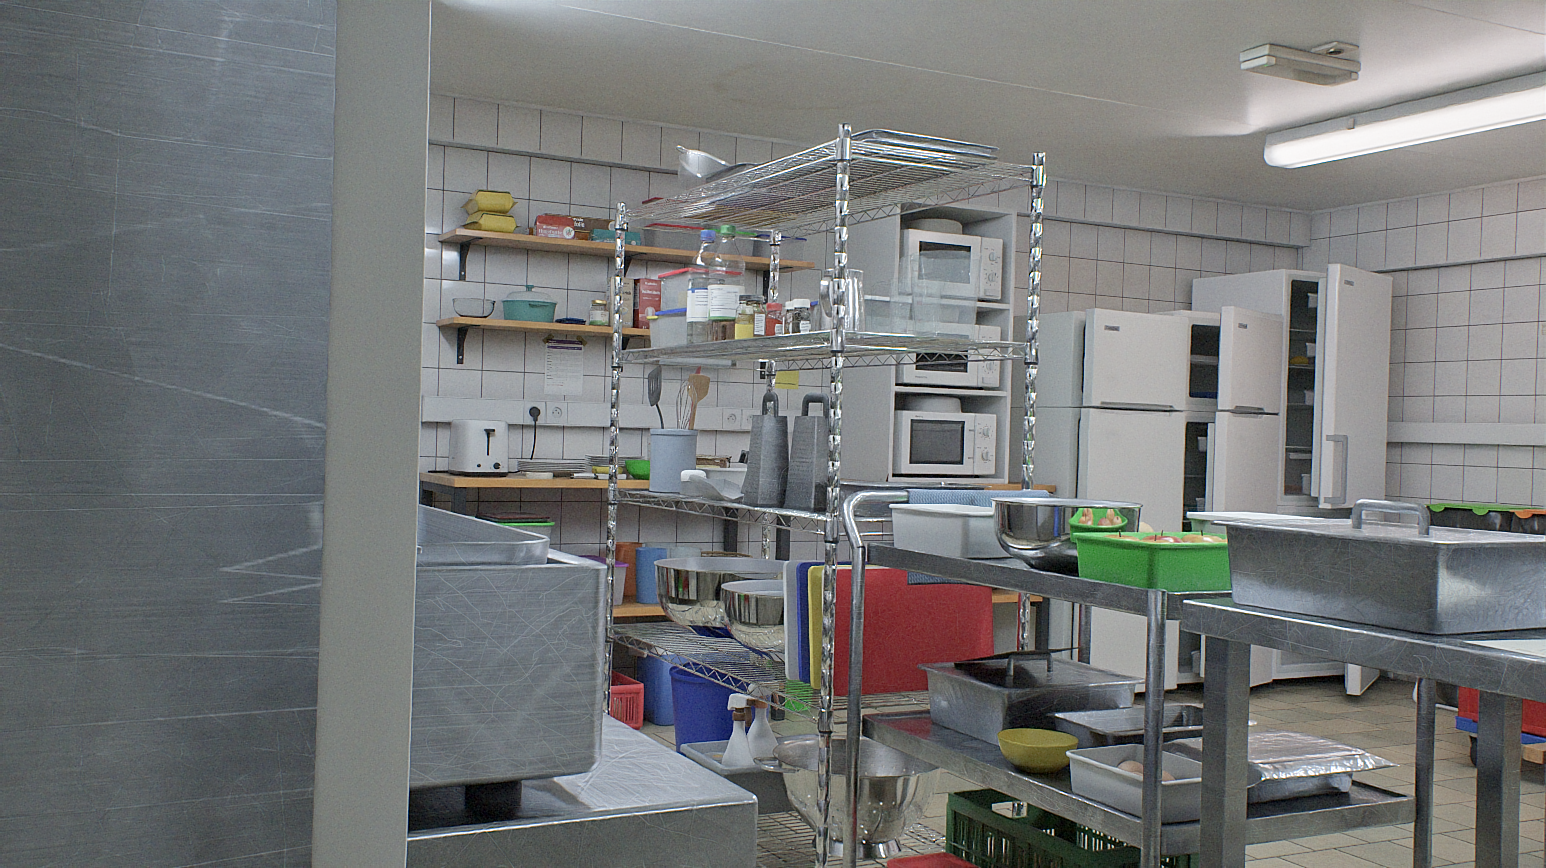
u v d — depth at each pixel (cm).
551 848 56.7
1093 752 210.2
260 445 36.2
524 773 57.2
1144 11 373.9
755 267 544.4
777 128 530.3
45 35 33.8
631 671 534.2
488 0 381.6
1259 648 594.7
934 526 242.2
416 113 38.0
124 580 34.8
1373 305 613.2
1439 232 623.7
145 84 34.8
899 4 373.3
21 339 33.7
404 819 38.2
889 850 297.9
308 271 36.7
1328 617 162.7
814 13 383.5
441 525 77.1
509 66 451.2
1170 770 208.2
